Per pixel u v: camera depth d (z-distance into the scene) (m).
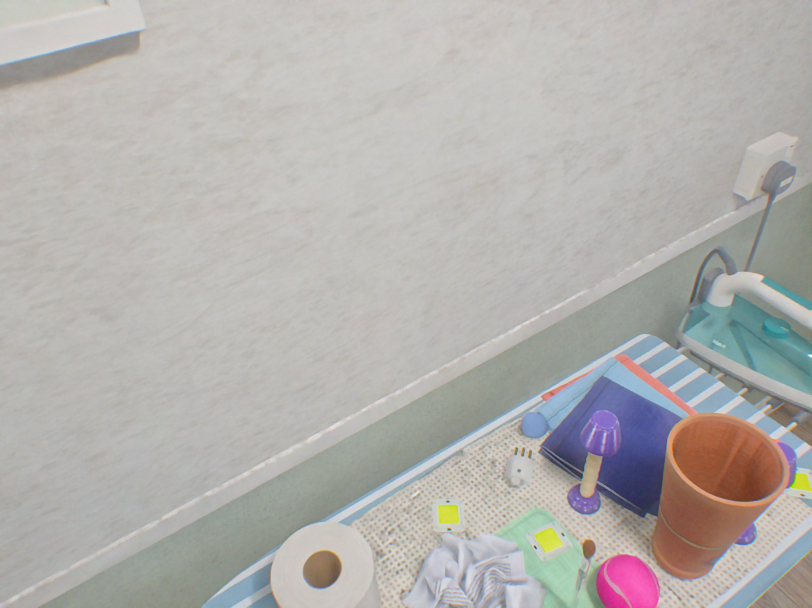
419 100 0.642
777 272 1.417
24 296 0.531
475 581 0.768
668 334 1.278
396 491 0.878
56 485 0.654
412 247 0.750
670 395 0.950
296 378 0.762
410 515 0.848
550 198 0.841
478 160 0.732
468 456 0.910
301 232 0.651
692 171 0.996
